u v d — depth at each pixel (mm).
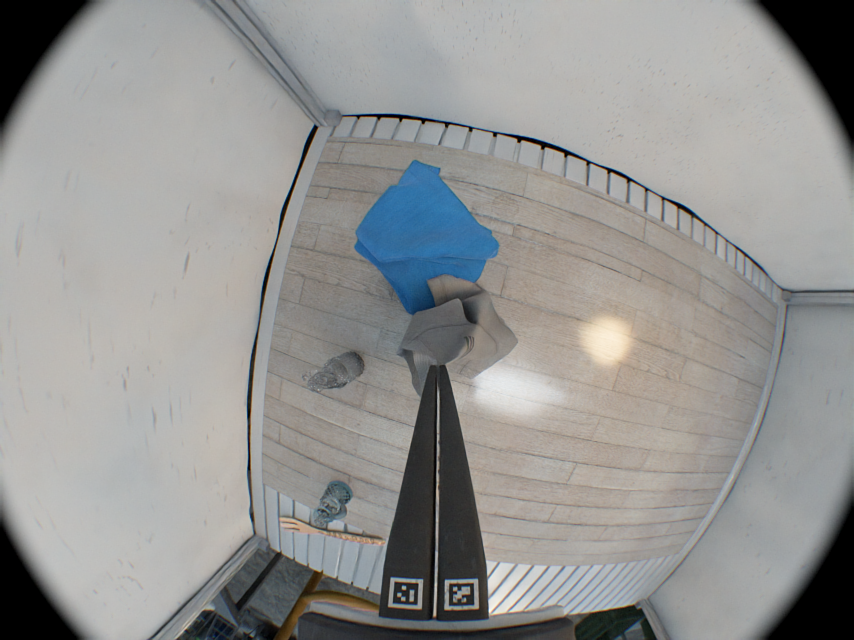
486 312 363
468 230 417
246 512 546
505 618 57
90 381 157
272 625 1777
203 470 383
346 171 460
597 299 414
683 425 393
